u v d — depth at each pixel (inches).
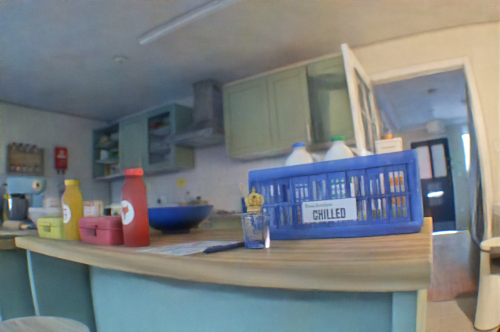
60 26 82.06
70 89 130.69
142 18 86.13
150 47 104.11
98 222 32.39
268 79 117.44
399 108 201.25
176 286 37.28
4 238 39.52
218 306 33.89
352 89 78.11
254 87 120.67
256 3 84.27
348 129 100.86
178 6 82.56
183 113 146.50
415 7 84.66
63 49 95.77
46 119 151.09
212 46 107.99
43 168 143.65
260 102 118.78
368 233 25.72
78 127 168.09
